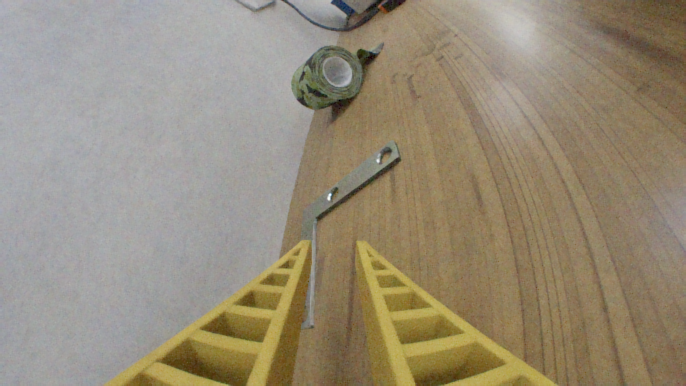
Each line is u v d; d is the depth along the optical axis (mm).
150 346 82
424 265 79
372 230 110
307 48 349
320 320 107
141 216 111
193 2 199
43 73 64
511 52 80
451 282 68
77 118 84
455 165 88
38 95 62
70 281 61
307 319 111
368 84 192
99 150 96
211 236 147
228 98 200
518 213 59
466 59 106
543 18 66
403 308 53
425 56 140
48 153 66
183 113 159
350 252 115
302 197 190
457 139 92
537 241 50
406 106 132
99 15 100
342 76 206
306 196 185
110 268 83
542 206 53
